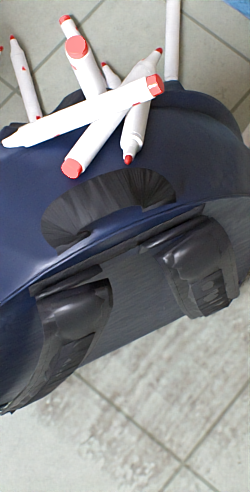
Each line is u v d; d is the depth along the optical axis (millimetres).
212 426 1012
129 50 1140
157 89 664
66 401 1016
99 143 685
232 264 727
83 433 1006
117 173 610
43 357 704
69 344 688
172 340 1038
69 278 679
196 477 996
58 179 686
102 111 679
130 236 682
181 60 1138
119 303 839
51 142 708
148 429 1010
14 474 992
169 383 1024
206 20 1155
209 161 717
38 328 782
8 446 1000
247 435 1011
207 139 733
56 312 659
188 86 1128
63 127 691
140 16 1154
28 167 699
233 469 1000
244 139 1093
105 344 969
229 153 742
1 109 1112
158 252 677
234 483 996
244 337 1042
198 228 682
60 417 1010
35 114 1095
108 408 1015
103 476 994
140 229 678
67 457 999
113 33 1146
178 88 786
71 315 663
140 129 692
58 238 637
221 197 700
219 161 726
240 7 1152
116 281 766
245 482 996
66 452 1000
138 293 840
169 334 1040
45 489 988
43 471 994
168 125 721
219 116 800
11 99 1117
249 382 1027
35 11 1151
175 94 758
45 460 997
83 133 709
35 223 673
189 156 708
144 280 807
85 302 662
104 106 677
